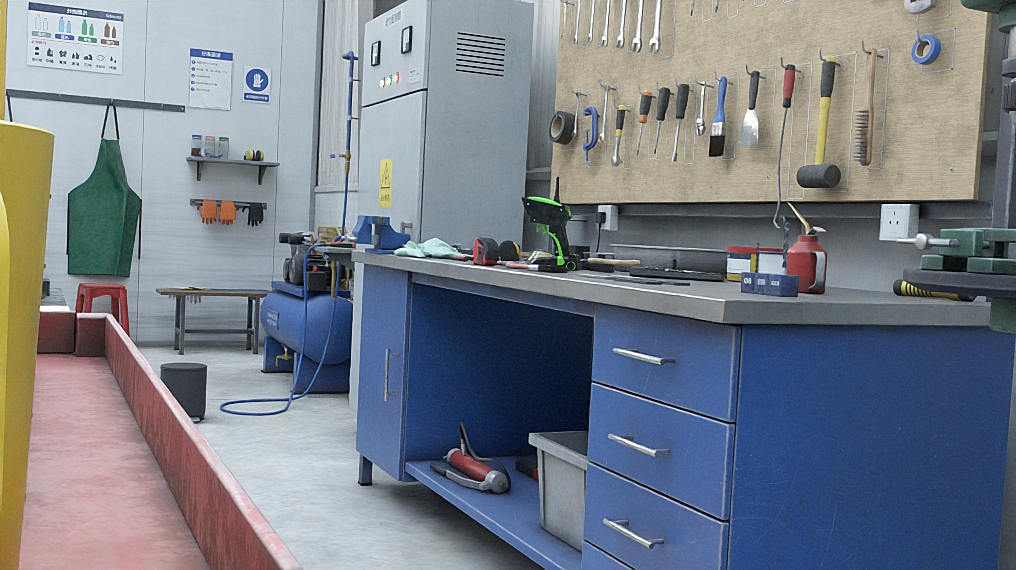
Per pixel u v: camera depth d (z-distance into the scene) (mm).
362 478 3712
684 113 3023
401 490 3679
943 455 1976
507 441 3457
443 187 3937
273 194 7640
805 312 1782
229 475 375
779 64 2691
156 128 7262
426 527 3240
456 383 3363
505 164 4039
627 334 2058
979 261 1389
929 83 2239
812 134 2571
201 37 7347
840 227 2726
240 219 7551
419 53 3918
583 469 2383
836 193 2489
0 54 4219
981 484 2025
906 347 1915
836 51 2501
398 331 3331
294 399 5391
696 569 1829
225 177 7485
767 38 2738
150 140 7250
